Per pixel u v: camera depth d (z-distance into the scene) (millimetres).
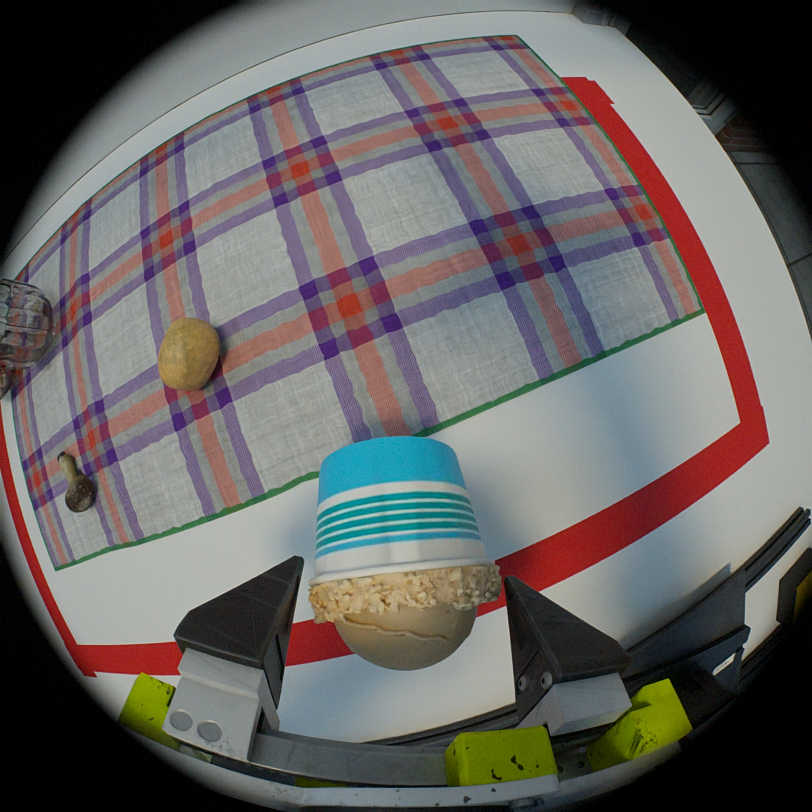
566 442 253
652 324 255
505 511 251
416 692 245
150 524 251
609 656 87
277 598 105
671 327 255
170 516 251
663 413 253
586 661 86
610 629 246
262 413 254
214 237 259
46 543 250
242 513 252
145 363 256
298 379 255
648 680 209
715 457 251
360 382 254
